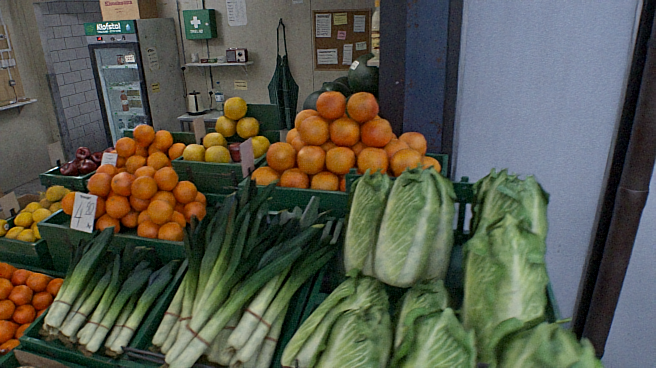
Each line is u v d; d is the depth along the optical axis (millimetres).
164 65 4361
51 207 1740
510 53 1515
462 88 1588
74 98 5850
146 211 1480
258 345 985
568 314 1813
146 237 1385
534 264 738
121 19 4133
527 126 1588
